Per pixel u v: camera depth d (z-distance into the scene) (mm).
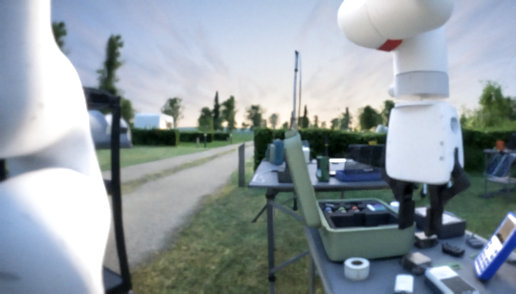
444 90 317
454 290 392
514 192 3547
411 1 238
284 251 1954
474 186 4435
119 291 891
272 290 1001
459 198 3574
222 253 1830
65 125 160
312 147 5396
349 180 1087
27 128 99
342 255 588
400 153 347
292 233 2345
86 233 118
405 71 329
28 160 148
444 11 243
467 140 6062
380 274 530
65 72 143
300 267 1674
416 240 679
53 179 127
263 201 3555
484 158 6084
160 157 9035
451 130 304
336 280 509
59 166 167
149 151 11512
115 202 954
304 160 580
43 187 107
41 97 107
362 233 594
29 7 93
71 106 161
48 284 77
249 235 2251
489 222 2432
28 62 95
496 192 3737
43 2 107
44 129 121
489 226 2276
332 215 720
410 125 335
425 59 315
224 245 1956
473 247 625
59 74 130
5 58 80
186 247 1852
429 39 316
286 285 1441
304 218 586
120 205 978
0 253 61
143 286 1211
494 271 438
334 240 587
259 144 5155
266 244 2059
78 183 157
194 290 1280
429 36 316
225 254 1767
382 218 734
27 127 99
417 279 496
